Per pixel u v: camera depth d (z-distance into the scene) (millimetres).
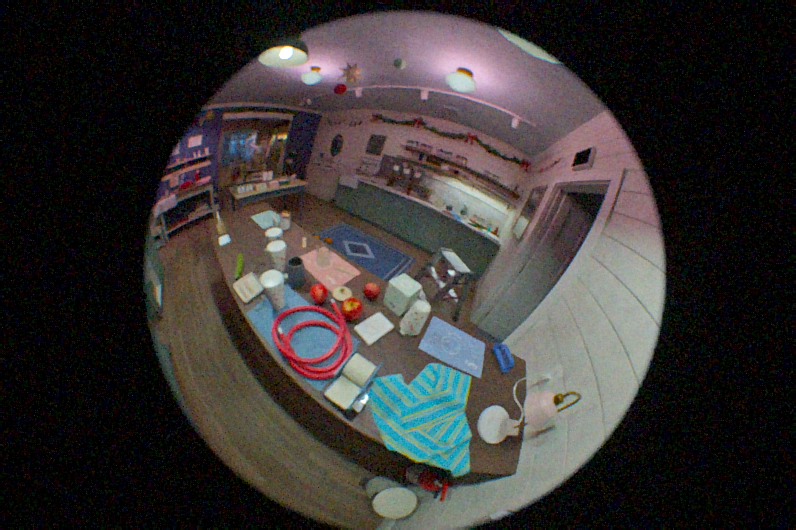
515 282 1674
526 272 1567
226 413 414
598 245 433
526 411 270
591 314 380
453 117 2062
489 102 1090
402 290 656
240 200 1463
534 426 225
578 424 160
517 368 636
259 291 516
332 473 484
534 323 789
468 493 236
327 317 587
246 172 3948
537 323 775
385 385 458
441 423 385
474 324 2174
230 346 840
